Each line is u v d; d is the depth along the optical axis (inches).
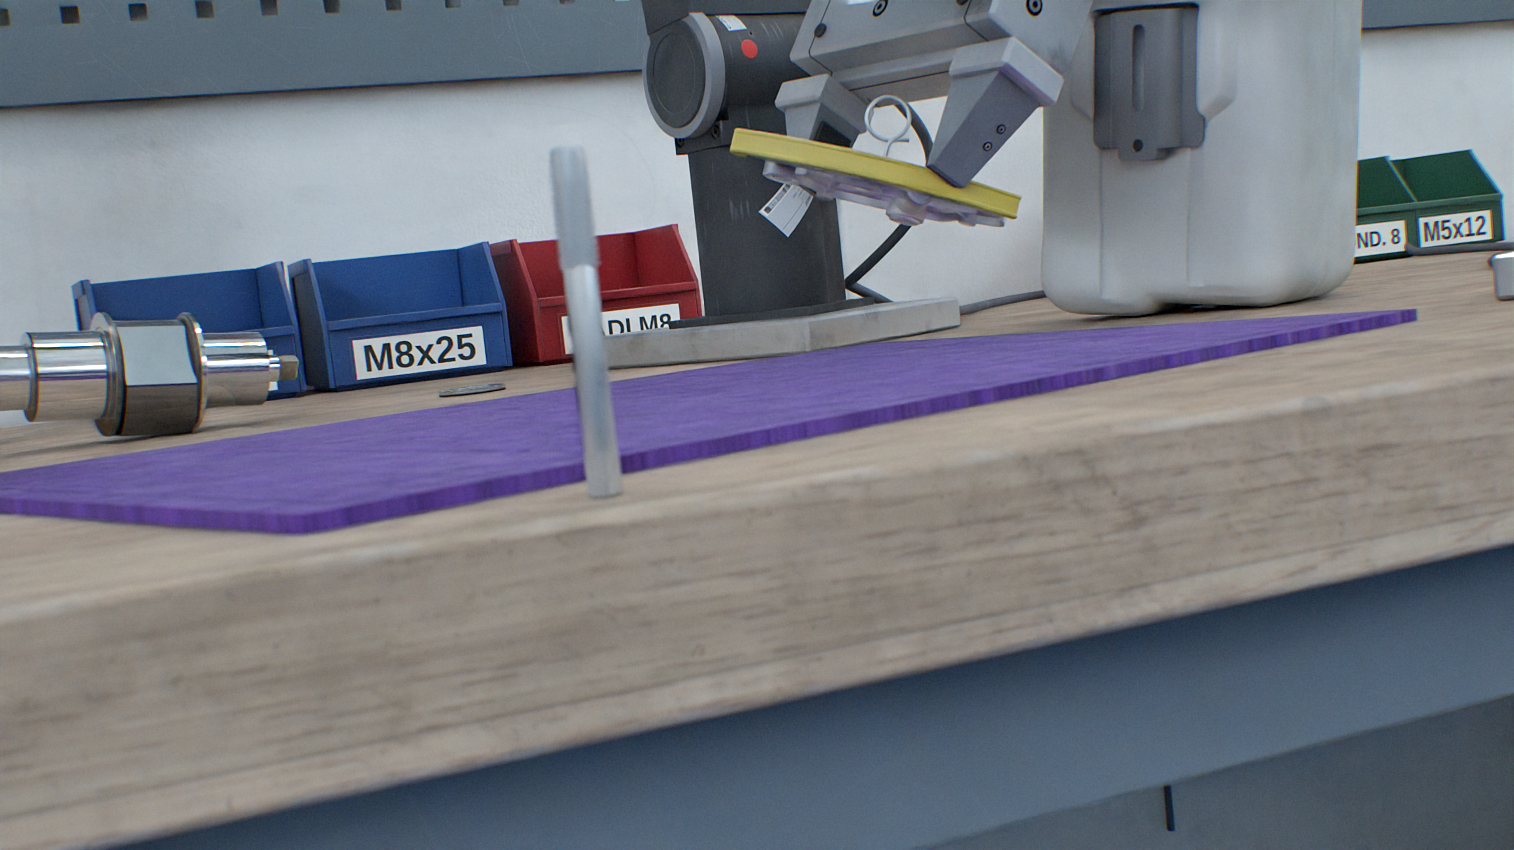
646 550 12.01
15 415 40.31
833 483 12.58
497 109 44.55
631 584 11.98
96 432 31.81
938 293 49.86
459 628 11.51
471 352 39.15
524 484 13.50
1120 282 31.07
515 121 44.75
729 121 33.61
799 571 12.48
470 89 44.25
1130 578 13.62
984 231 50.38
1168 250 30.35
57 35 39.81
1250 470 14.05
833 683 12.63
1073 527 13.39
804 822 14.56
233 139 42.00
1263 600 16.38
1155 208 30.40
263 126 42.27
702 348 32.73
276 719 11.06
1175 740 16.04
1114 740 15.77
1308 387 15.02
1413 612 17.13
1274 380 16.04
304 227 42.74
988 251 50.46
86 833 10.63
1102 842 52.82
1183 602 13.83
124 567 11.66
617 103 45.82
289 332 37.53
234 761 10.96
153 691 10.76
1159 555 13.72
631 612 11.98
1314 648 16.65
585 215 12.44
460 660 11.52
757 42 33.65
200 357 27.45
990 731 15.25
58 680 10.54
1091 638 15.63
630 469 14.15
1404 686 17.12
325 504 12.79
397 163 43.59
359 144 43.20
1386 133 56.18
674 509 12.09
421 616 11.40
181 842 12.57
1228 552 13.99
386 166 43.48
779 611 12.43
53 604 10.54
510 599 11.64
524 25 44.14
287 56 41.85
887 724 14.84
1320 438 14.32
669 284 40.94
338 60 42.33
